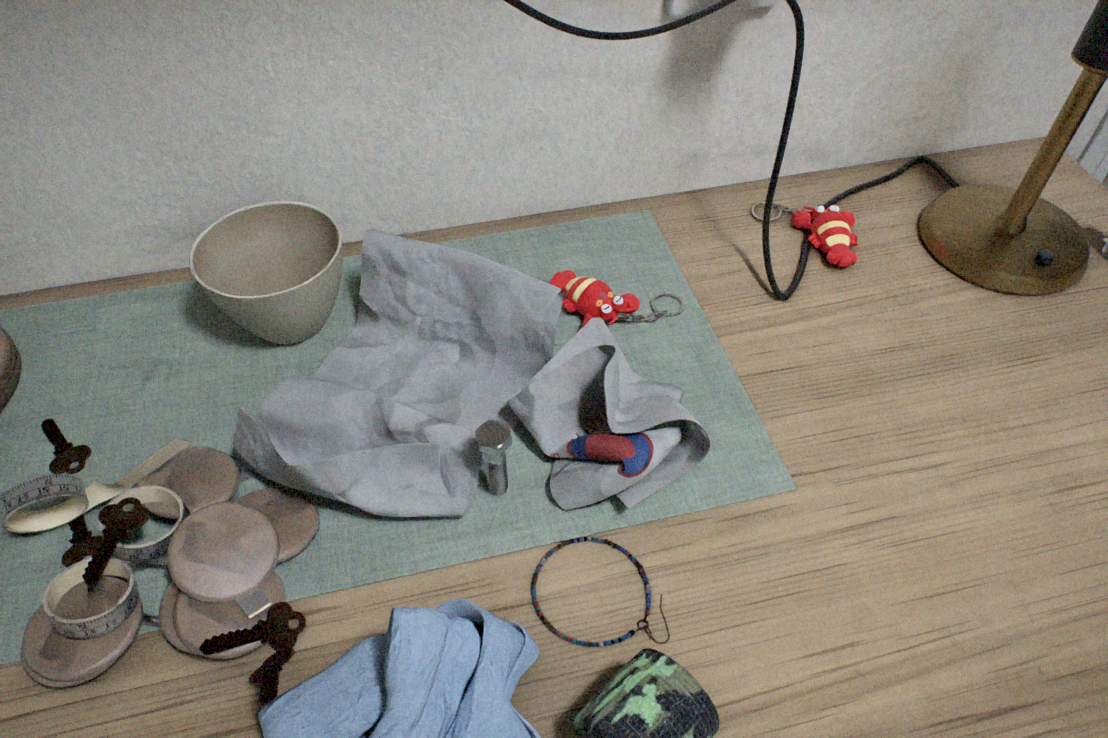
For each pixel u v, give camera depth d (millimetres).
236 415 519
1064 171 701
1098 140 754
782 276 610
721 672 409
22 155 523
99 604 413
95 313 581
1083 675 408
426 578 443
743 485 483
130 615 411
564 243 634
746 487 482
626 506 473
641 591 438
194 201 578
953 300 592
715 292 598
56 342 562
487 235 641
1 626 424
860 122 674
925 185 687
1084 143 761
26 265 584
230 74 516
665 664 362
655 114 618
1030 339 565
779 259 623
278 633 414
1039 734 389
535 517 468
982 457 498
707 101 621
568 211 663
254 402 526
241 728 391
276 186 585
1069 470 491
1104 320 578
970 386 536
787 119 522
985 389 535
